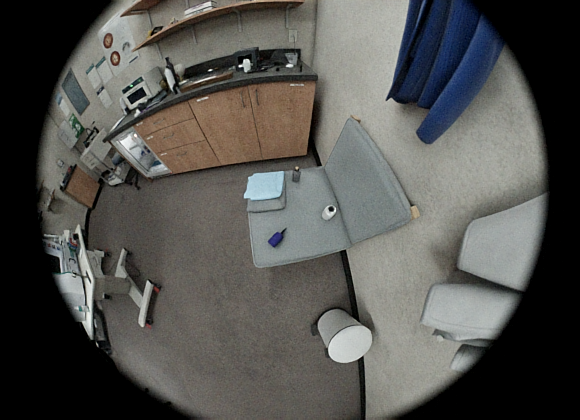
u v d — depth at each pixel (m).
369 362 0.343
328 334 0.465
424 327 0.172
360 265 0.680
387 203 0.356
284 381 0.368
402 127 0.342
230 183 1.266
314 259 0.942
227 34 0.649
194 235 0.988
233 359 0.462
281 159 1.424
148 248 0.852
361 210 0.480
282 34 0.742
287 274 0.883
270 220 0.611
